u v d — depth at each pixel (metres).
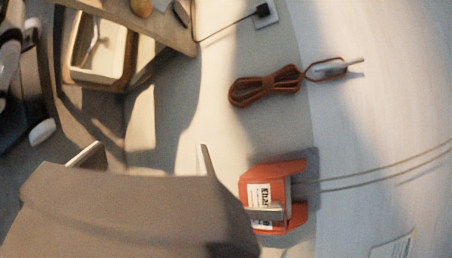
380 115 0.265
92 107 0.745
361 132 0.297
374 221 0.252
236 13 0.492
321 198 0.348
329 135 0.345
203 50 0.565
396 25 0.208
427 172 0.148
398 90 0.228
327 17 0.336
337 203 0.322
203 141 0.555
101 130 0.798
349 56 0.310
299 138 0.387
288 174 0.277
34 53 0.253
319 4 0.345
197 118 0.572
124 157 0.939
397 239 0.188
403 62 0.209
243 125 0.475
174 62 0.655
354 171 0.303
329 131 0.345
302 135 0.383
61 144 0.518
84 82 0.573
